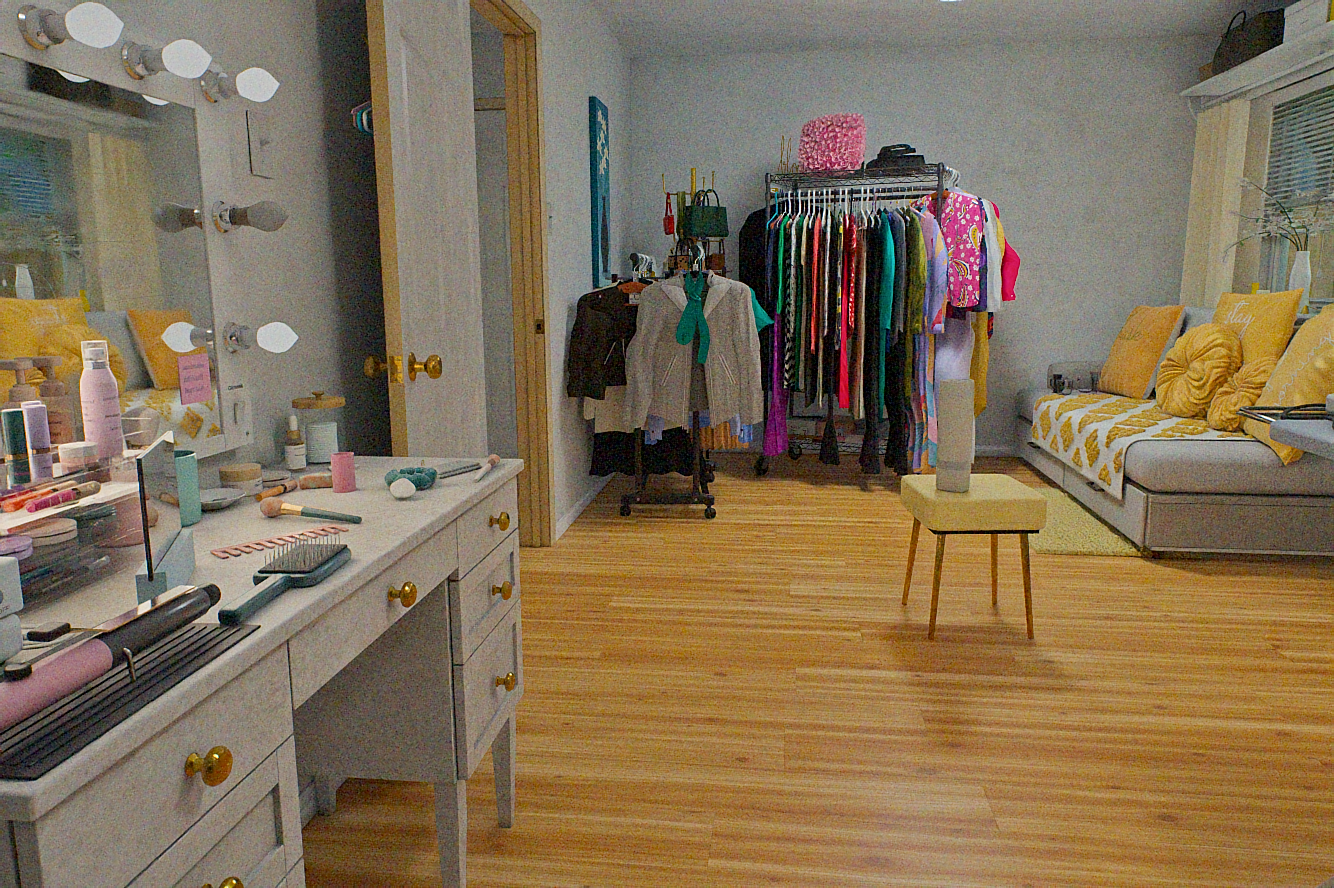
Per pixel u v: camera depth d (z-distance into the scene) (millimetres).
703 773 2097
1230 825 1889
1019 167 5480
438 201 2278
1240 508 3540
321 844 1845
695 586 3373
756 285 5510
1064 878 1725
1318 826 1885
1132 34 5227
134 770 750
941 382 2832
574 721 2348
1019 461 5620
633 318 4178
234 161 1645
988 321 5002
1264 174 4949
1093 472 4147
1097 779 2063
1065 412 4637
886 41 5325
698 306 4048
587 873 1748
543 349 3747
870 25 4986
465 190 2605
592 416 4346
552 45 3821
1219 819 1910
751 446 5952
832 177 4874
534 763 2146
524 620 3048
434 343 2215
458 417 2501
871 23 4947
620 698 2475
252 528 1308
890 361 4899
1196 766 2116
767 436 4989
